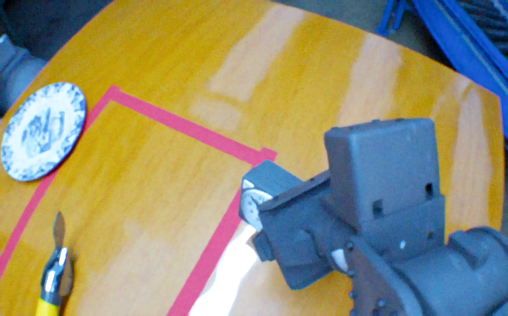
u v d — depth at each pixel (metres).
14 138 0.536
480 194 0.469
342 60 0.637
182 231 0.455
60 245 0.390
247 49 0.654
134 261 0.429
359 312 0.154
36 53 1.863
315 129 0.546
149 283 0.412
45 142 0.533
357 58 0.641
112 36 0.705
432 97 0.587
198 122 0.557
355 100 0.580
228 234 0.453
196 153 0.524
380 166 0.157
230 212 0.471
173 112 0.570
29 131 0.550
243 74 0.615
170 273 0.421
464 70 1.091
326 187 0.273
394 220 0.157
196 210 0.473
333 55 0.644
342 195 0.179
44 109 0.579
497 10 1.098
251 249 0.441
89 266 0.420
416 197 0.161
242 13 0.727
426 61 0.646
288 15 0.721
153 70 0.630
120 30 0.716
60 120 0.561
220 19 0.715
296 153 0.522
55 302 0.350
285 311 0.393
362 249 0.145
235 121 0.556
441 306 0.089
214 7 0.745
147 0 0.786
